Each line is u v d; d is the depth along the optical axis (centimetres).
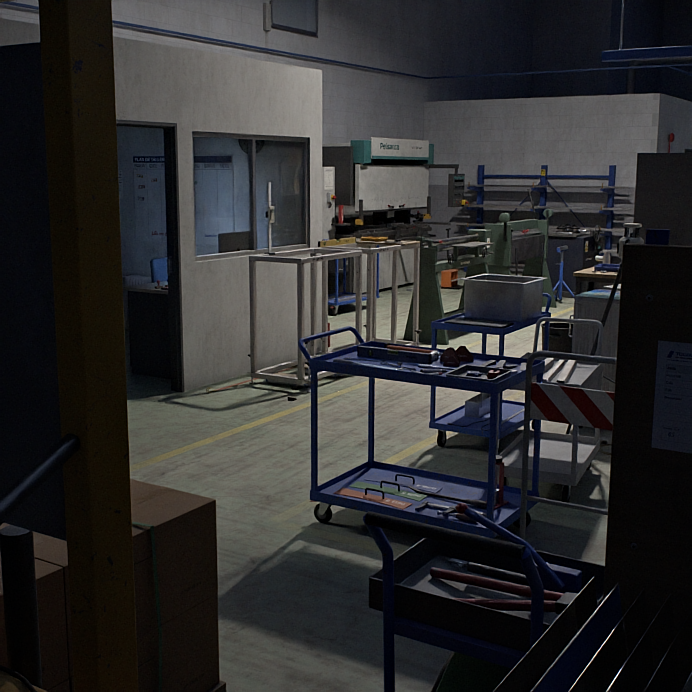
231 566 417.1
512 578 208.4
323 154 1284.2
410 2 1607.8
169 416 669.1
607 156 1530.0
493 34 1904.2
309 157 859.2
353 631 358.9
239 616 370.6
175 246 722.1
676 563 130.1
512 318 594.8
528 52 2067.2
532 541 438.9
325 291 838.6
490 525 206.8
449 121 1665.5
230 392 741.8
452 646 189.8
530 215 1613.4
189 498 285.0
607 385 625.3
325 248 831.6
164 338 783.1
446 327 577.0
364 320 1098.4
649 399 128.7
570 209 1570.6
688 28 2310.7
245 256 793.2
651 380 128.1
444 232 1703.2
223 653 342.2
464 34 1793.6
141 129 973.4
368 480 486.7
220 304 771.6
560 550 436.3
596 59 2016.1
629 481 131.9
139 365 803.0
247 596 387.9
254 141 791.3
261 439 613.2
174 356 739.9
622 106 1505.6
